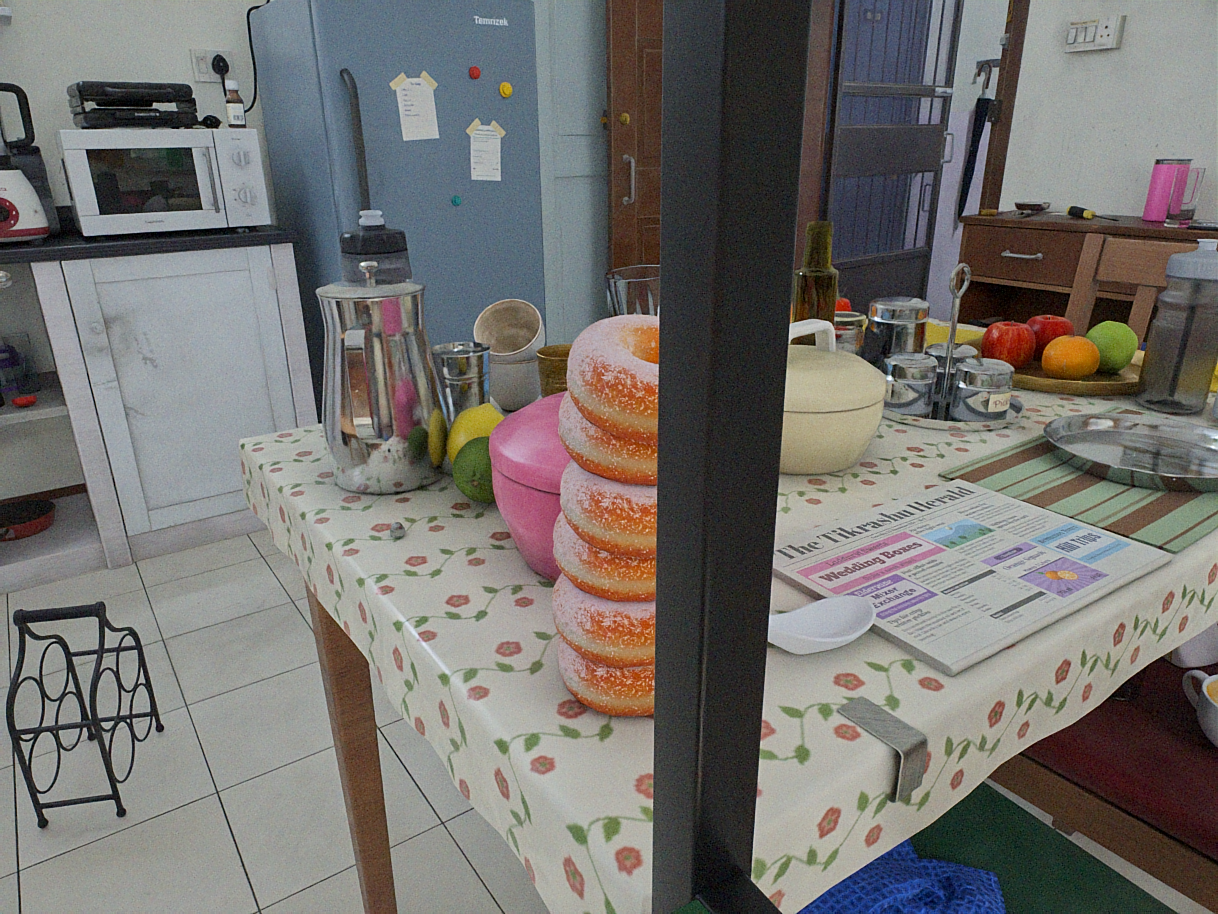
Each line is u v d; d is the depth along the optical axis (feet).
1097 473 2.609
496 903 4.127
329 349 2.517
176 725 5.435
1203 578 2.185
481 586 2.057
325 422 2.588
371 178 6.996
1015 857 2.512
